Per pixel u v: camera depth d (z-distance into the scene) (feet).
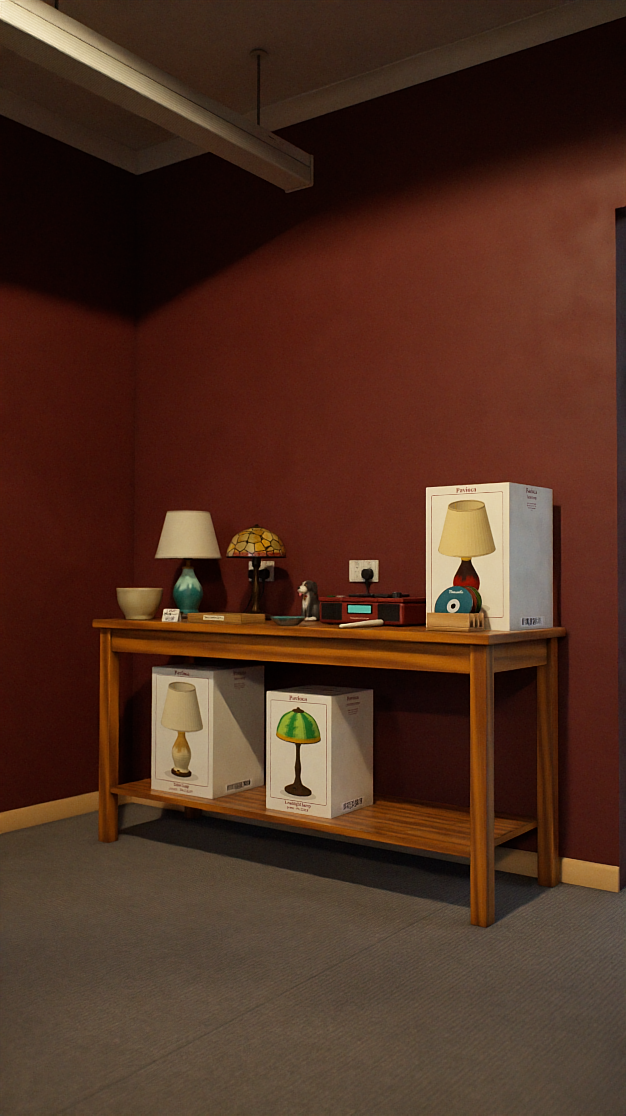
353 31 10.589
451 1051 6.406
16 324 12.189
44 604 12.461
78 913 9.023
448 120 11.035
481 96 10.808
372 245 11.570
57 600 12.625
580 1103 5.775
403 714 11.166
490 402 10.650
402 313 11.312
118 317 13.527
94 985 7.428
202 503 12.986
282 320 12.304
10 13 8.149
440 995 7.269
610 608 9.842
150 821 12.451
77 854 10.951
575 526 10.071
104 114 12.501
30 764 12.253
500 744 10.480
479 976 7.619
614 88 9.957
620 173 9.899
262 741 11.554
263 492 12.406
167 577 13.312
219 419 12.856
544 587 9.825
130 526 13.643
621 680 9.852
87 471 13.050
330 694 10.161
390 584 11.308
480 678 8.770
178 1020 6.843
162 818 12.608
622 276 10.058
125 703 13.519
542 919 8.903
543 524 9.831
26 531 12.260
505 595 9.299
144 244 13.729
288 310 12.255
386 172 11.485
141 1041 6.531
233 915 8.982
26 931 8.559
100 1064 6.220
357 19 10.362
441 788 10.866
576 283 10.132
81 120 12.667
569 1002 7.155
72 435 12.860
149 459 13.564
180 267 13.325
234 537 11.467
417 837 9.248
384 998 7.213
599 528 9.927
